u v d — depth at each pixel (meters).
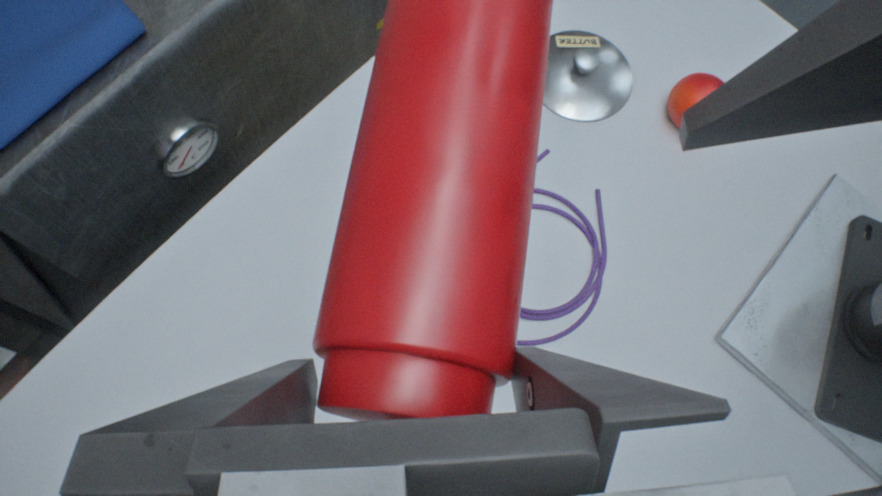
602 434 0.094
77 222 0.567
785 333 0.543
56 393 0.504
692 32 0.647
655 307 0.556
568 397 0.115
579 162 0.594
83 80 0.481
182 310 0.532
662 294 0.560
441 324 0.163
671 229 0.579
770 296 0.552
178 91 0.560
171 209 0.678
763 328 0.543
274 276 0.545
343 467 0.082
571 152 0.597
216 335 0.527
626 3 0.653
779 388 0.529
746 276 0.569
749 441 0.524
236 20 0.556
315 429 0.087
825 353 0.539
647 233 0.576
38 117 0.470
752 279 0.569
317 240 0.557
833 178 0.593
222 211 0.560
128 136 0.546
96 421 0.500
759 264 0.573
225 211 0.561
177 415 0.104
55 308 1.142
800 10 1.700
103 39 0.480
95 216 0.582
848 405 0.516
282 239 0.556
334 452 0.084
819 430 0.528
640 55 0.634
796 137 0.617
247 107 0.663
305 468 0.082
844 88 0.155
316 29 0.663
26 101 0.463
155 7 0.511
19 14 0.497
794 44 0.150
